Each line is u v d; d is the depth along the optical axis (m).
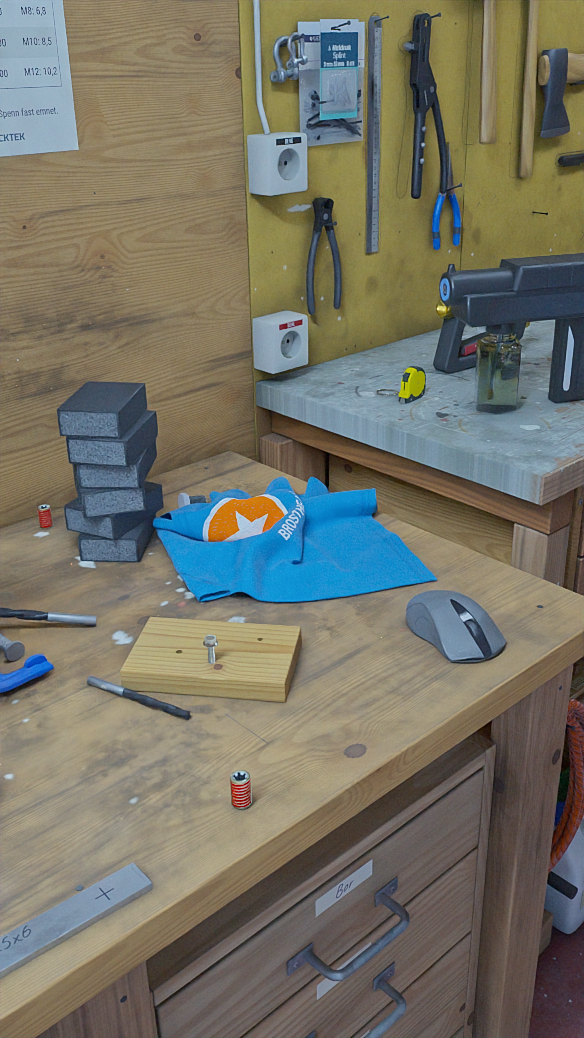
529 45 1.565
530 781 1.046
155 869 0.692
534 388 1.354
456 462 1.166
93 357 1.213
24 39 1.036
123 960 0.648
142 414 1.107
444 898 1.069
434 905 1.058
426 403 1.307
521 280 1.190
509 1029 1.225
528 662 0.914
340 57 1.304
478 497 1.194
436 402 1.309
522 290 1.199
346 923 0.944
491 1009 1.200
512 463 1.114
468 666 0.910
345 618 0.991
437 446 1.181
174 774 0.783
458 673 0.901
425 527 1.382
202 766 0.791
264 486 1.294
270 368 1.371
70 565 1.105
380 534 1.150
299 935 0.894
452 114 1.515
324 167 1.372
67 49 1.071
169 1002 0.794
